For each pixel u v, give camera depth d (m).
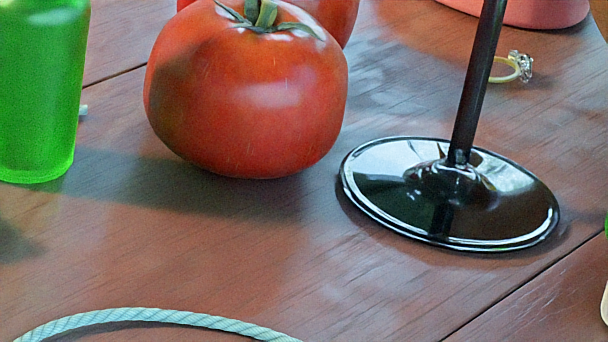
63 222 0.530
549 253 0.565
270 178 0.568
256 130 0.544
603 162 0.630
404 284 0.533
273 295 0.514
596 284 0.552
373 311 0.516
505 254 0.559
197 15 0.558
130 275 0.511
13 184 0.545
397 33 0.701
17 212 0.531
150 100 0.563
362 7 0.718
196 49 0.547
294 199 0.567
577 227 0.584
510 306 0.532
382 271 0.537
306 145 0.556
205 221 0.545
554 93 0.676
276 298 0.513
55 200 0.541
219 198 0.559
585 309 0.538
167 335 0.487
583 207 0.597
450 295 0.532
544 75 0.690
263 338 0.491
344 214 0.564
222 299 0.508
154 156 0.576
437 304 0.526
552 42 0.721
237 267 0.525
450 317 0.521
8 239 0.516
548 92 0.676
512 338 0.516
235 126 0.544
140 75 0.628
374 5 0.723
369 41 0.689
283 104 0.543
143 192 0.554
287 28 0.557
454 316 0.521
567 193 0.604
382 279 0.533
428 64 0.680
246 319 0.501
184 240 0.533
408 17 0.718
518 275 0.549
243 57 0.542
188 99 0.547
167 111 0.554
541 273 0.553
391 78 0.662
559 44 0.720
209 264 0.523
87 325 0.484
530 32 0.726
